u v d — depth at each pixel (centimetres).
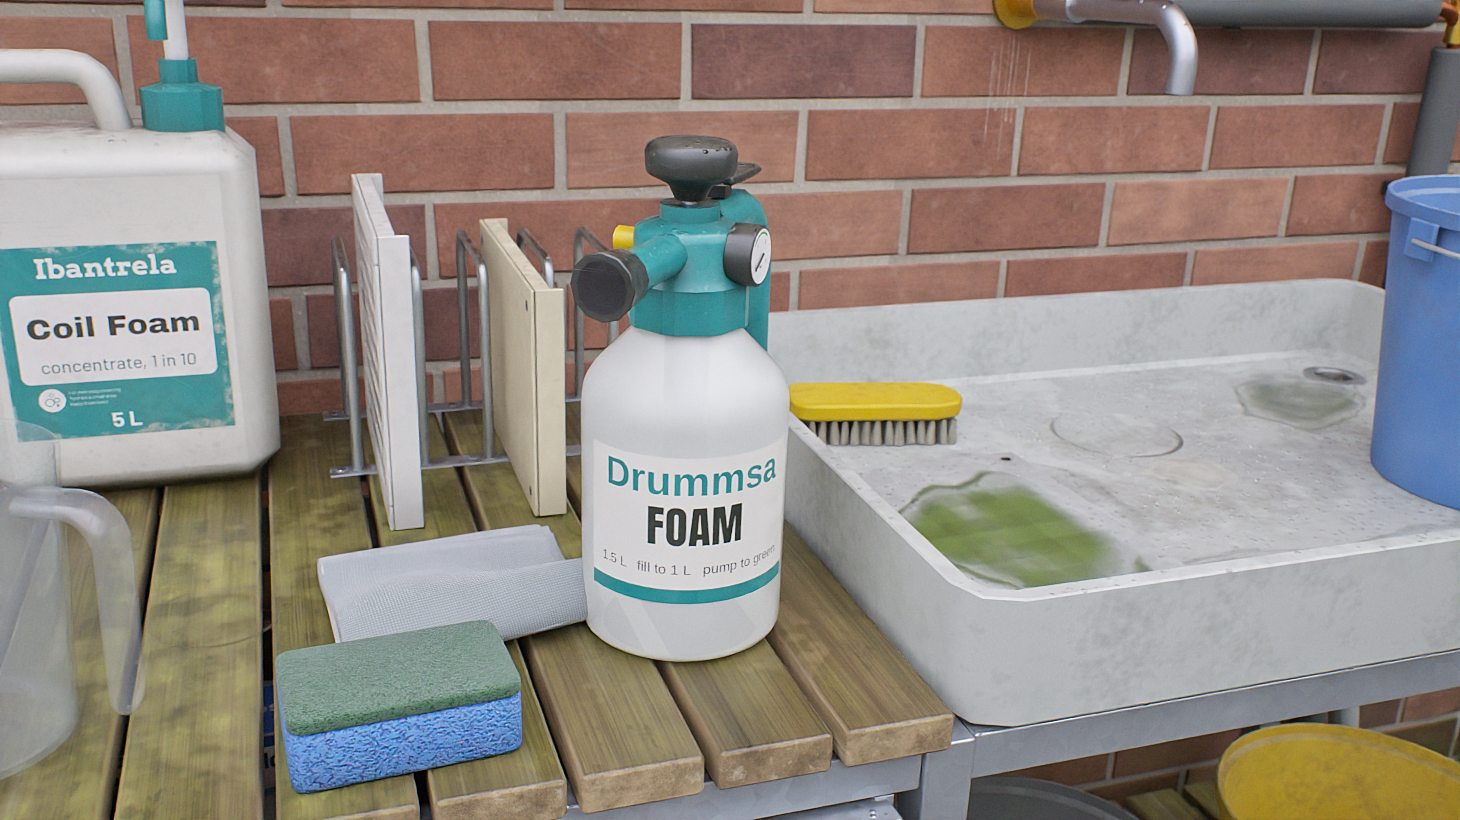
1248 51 132.5
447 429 107.9
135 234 84.9
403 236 81.0
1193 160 134.8
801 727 67.7
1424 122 138.2
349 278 92.3
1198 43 130.3
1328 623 76.8
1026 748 73.3
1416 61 139.5
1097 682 72.6
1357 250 145.7
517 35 109.3
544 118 112.3
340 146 107.9
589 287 61.4
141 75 101.5
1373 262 147.1
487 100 110.7
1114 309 128.5
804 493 90.2
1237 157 136.5
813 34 117.4
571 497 96.2
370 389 104.0
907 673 73.0
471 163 111.7
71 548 83.8
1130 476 104.9
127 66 101.2
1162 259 137.8
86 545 84.3
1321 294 136.1
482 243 103.0
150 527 88.3
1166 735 76.5
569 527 89.1
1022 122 127.4
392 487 86.6
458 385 118.0
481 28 108.2
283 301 110.7
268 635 93.3
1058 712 72.6
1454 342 96.9
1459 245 94.7
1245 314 133.7
